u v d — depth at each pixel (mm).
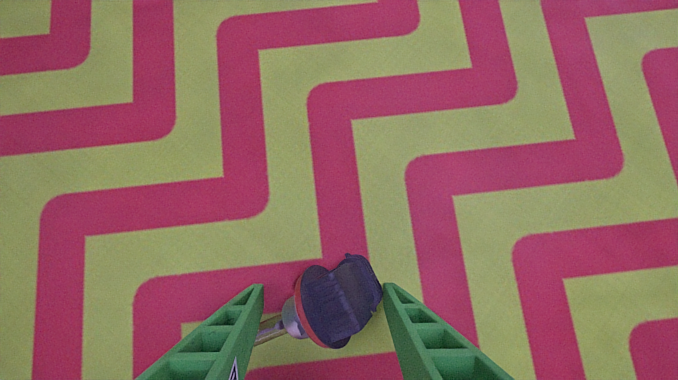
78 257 156
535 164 165
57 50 176
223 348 95
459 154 165
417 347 95
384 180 163
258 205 161
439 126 168
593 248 157
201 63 174
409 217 160
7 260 156
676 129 168
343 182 163
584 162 165
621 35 178
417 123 168
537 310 152
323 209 160
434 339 107
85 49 176
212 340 105
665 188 162
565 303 152
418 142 167
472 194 162
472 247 157
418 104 170
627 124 169
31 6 180
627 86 172
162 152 165
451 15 180
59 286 153
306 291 123
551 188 162
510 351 149
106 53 175
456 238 158
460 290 153
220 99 171
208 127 168
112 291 153
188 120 168
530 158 165
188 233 158
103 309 152
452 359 92
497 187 162
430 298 153
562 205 161
